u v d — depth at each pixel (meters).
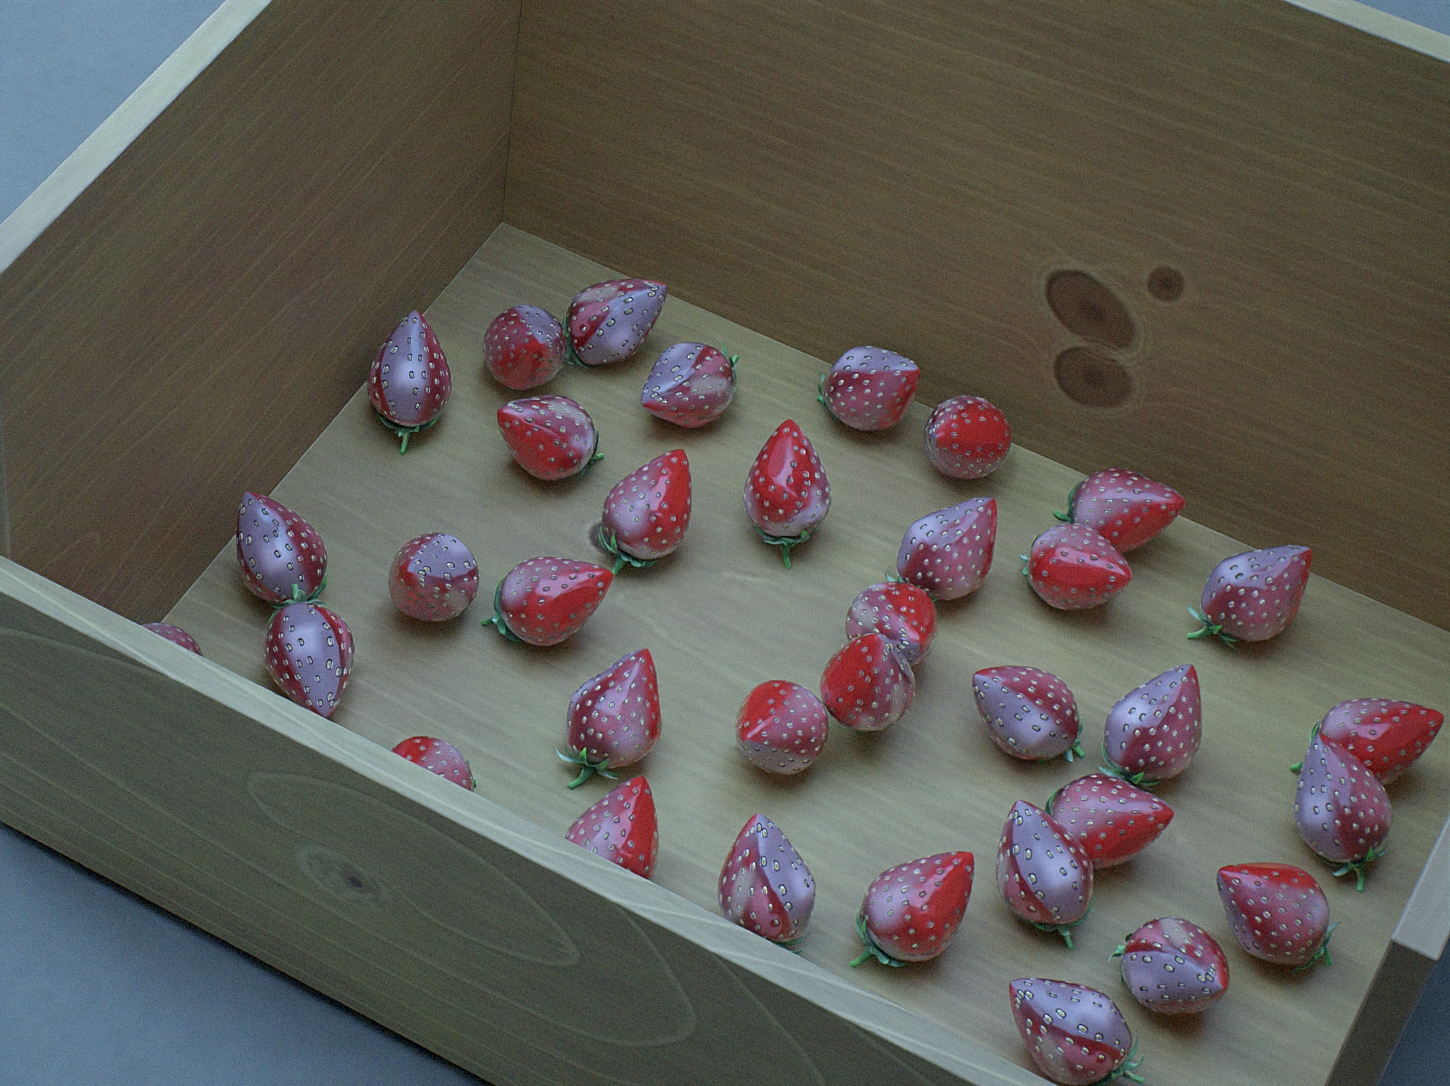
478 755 1.148
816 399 1.269
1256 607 1.168
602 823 1.089
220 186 1.075
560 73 1.261
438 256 1.284
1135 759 1.129
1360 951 1.103
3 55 1.422
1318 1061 1.073
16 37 1.430
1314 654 1.190
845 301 1.257
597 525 1.222
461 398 1.264
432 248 1.274
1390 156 1.082
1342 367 1.148
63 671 1.052
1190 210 1.140
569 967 1.003
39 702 1.072
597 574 1.161
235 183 1.085
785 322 1.282
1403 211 1.093
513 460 1.243
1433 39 1.054
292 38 1.077
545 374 1.246
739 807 1.136
